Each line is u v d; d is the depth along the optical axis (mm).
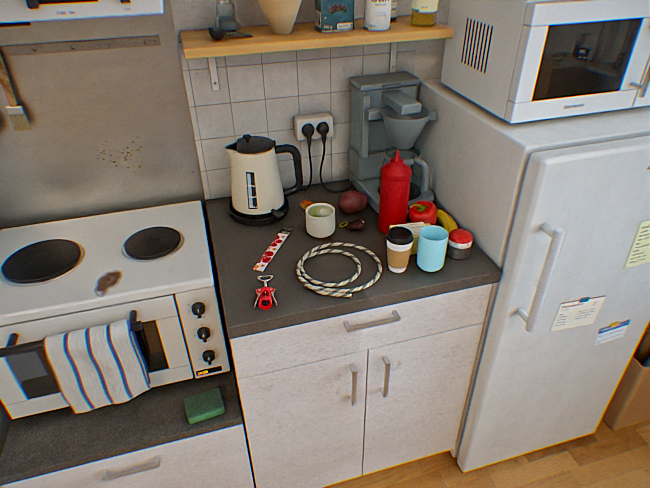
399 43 1434
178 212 1434
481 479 1693
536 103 1121
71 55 1215
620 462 1739
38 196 1380
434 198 1519
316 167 1579
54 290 1142
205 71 1323
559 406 1600
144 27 1227
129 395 1210
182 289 1168
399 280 1185
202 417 1248
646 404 1797
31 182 1354
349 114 1511
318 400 1320
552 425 1659
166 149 1411
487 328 1366
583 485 1671
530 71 1070
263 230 1380
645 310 1430
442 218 1363
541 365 1432
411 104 1297
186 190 1497
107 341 1102
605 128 1138
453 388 1474
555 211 1096
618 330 1446
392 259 1183
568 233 1149
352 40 1173
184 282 1163
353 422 1422
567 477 1695
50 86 1239
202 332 1236
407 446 1580
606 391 1636
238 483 1424
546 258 1103
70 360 1104
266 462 1407
